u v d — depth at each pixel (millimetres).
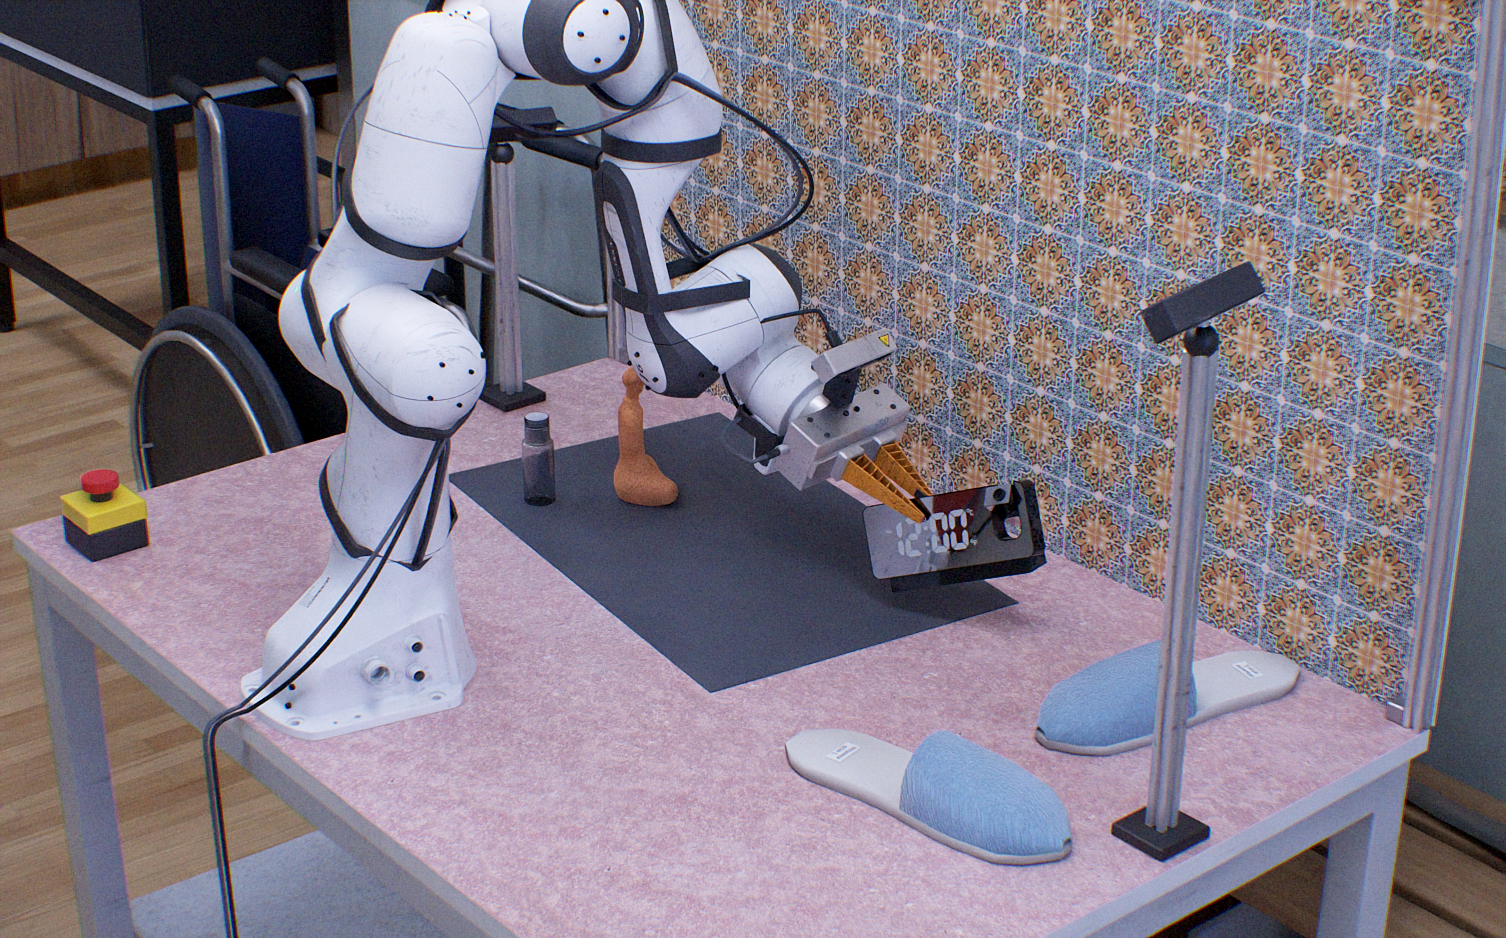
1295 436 2254
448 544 2264
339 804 2123
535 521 2632
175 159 4413
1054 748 2181
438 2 2191
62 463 4637
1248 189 2221
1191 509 1915
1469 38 1985
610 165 2281
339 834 2165
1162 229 2319
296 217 3774
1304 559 2284
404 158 2105
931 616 2425
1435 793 2640
